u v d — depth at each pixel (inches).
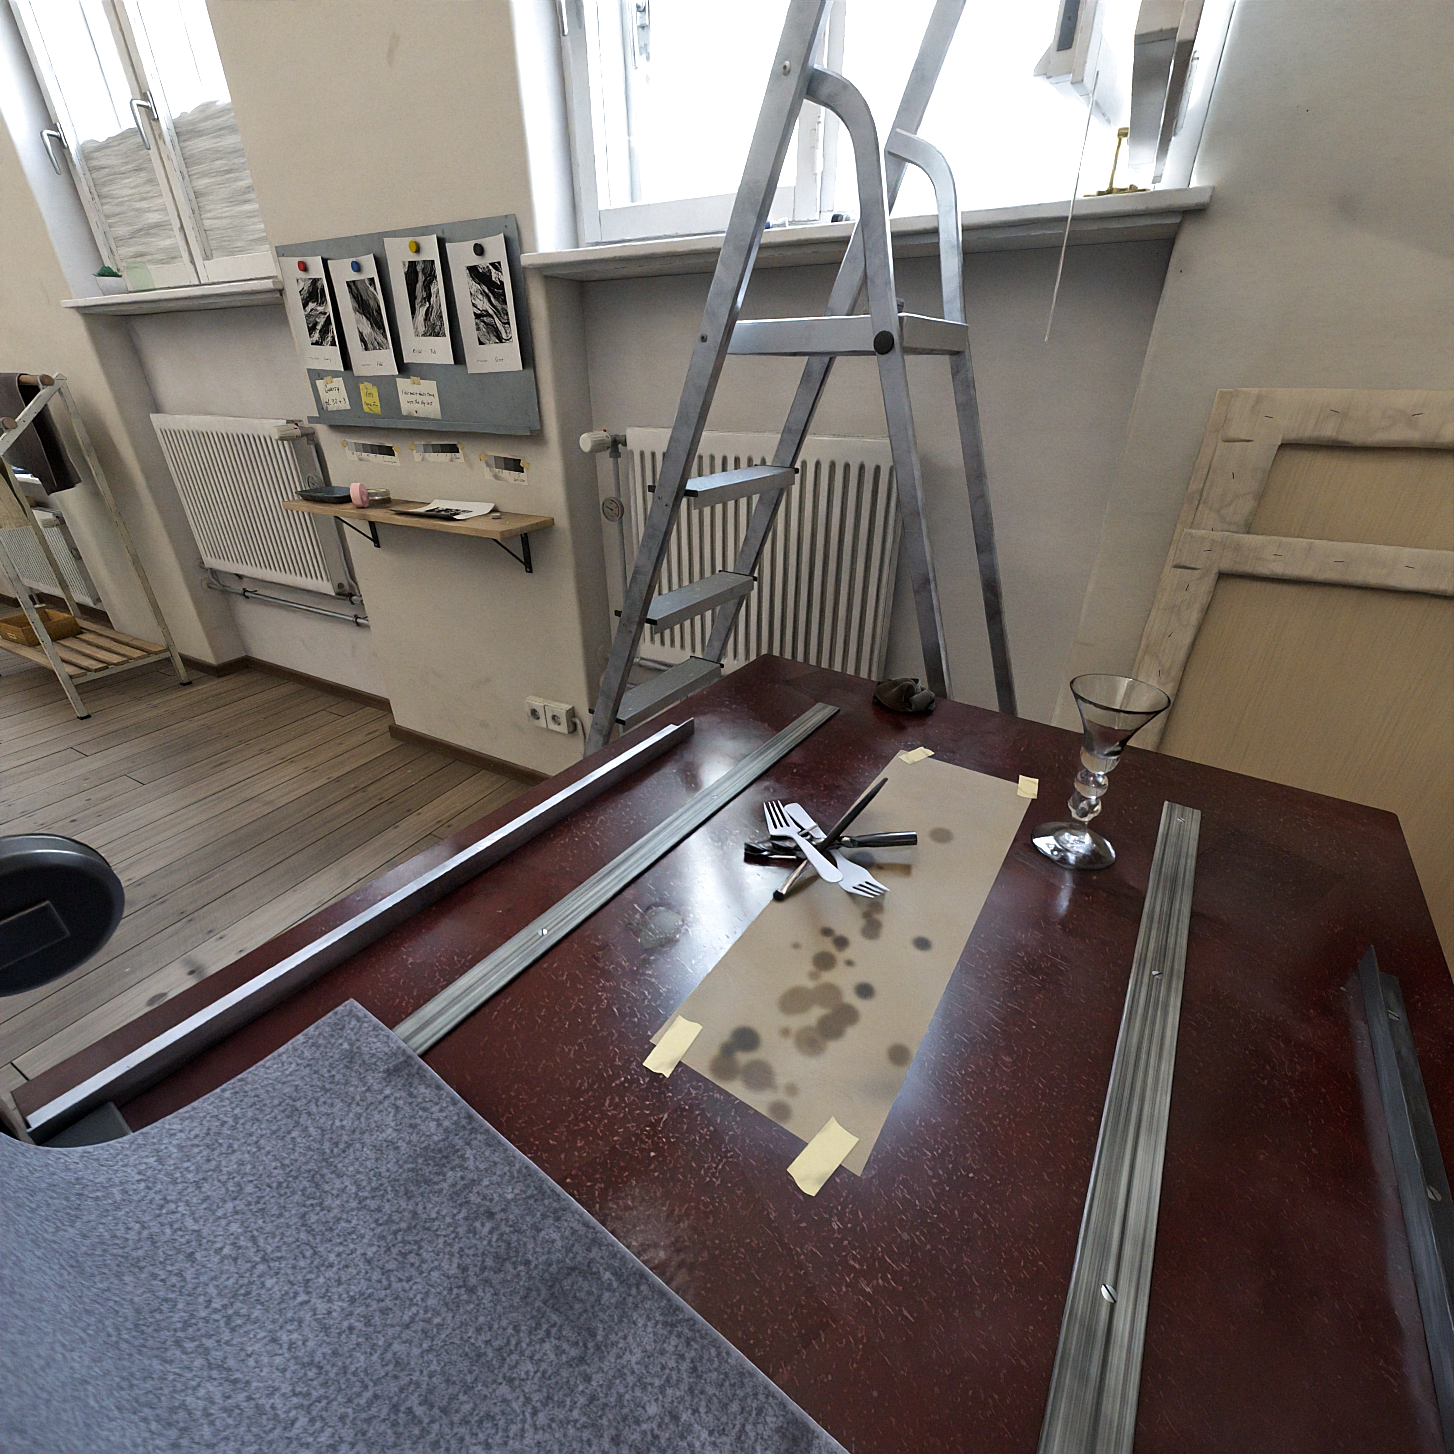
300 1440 10.24
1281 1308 12.31
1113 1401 11.09
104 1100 15.38
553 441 67.75
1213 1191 14.07
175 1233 12.67
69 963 13.92
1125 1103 15.61
